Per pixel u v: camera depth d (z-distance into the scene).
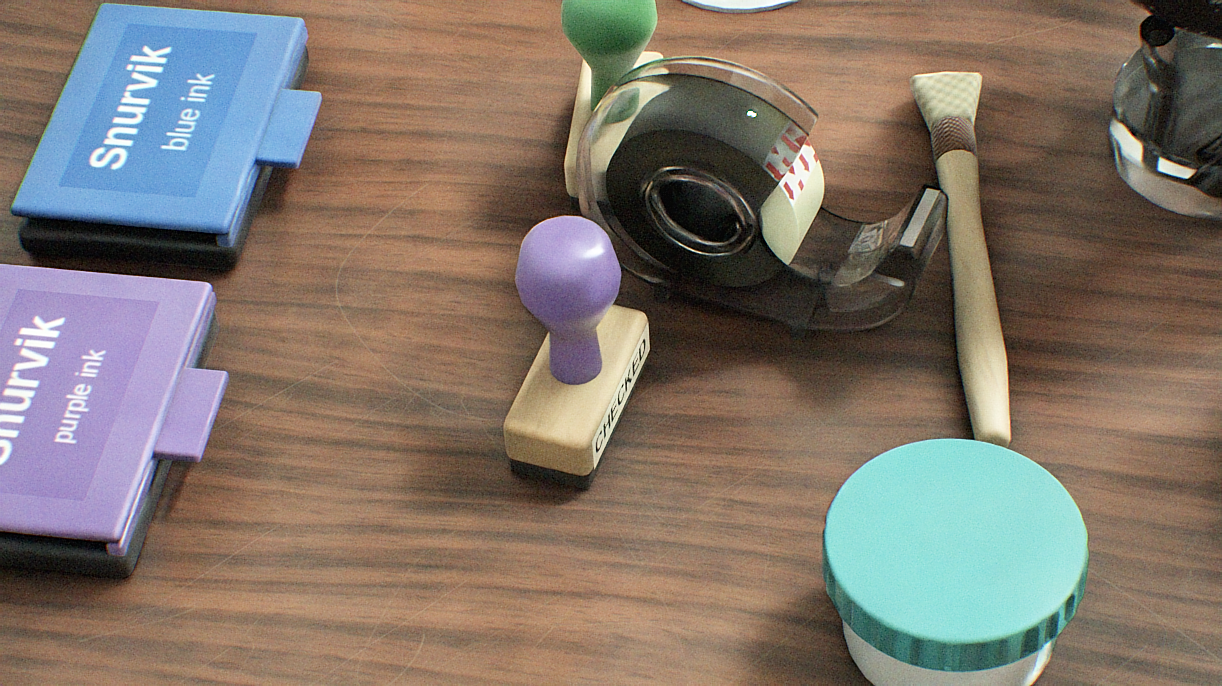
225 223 0.767
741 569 0.701
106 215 0.771
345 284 0.775
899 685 0.663
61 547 0.703
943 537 0.657
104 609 0.701
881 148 0.802
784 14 0.843
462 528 0.714
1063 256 0.769
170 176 0.780
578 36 0.758
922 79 0.805
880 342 0.751
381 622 0.695
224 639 0.693
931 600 0.644
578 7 0.753
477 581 0.702
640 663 0.682
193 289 0.750
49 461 0.710
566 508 0.717
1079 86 0.816
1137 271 0.764
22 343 0.739
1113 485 0.713
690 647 0.685
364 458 0.731
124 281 0.753
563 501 0.718
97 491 0.703
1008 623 0.639
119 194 0.776
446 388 0.747
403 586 0.702
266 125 0.795
